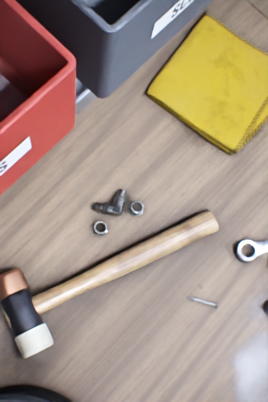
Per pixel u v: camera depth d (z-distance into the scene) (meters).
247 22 0.849
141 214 0.762
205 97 0.801
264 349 0.737
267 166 0.797
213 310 0.742
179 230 0.737
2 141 0.275
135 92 0.803
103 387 0.705
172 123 0.798
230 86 0.809
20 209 0.747
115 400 0.703
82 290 0.708
